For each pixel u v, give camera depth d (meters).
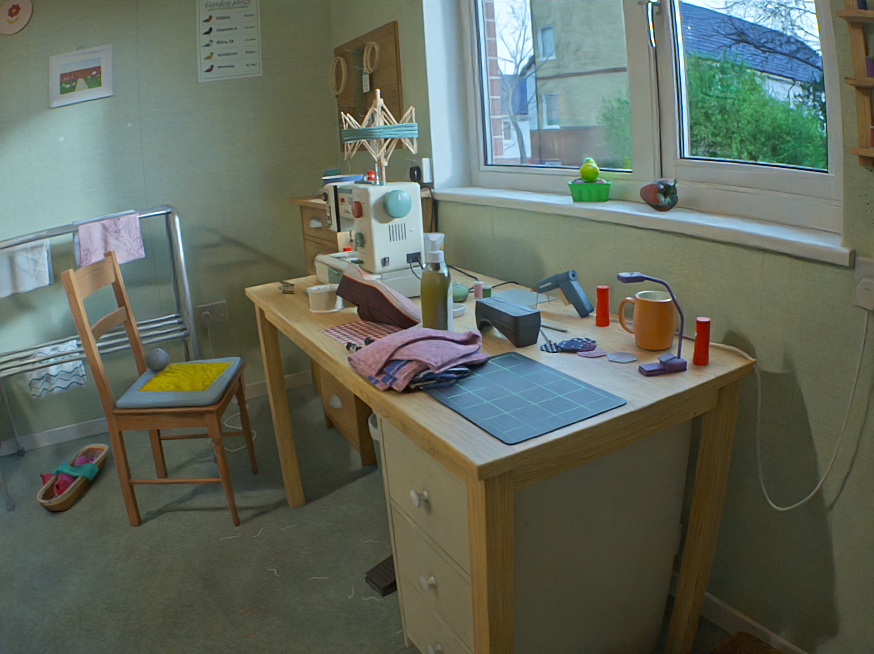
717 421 1.083
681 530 1.465
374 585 1.634
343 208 1.695
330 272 1.740
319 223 2.178
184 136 2.562
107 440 2.586
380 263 1.535
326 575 1.707
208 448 2.501
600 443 0.938
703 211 1.396
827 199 1.101
